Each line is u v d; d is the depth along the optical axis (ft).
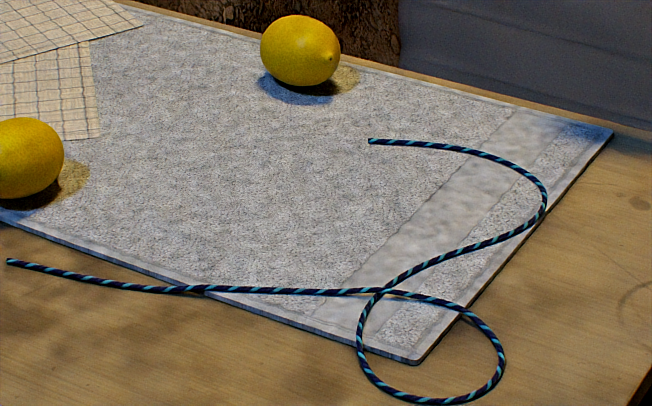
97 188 3.366
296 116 3.643
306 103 3.699
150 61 3.900
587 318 2.962
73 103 3.700
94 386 2.794
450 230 3.209
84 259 3.151
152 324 2.956
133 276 3.097
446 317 2.945
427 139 3.542
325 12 8.630
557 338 2.907
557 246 3.178
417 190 3.348
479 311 2.984
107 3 4.194
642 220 3.262
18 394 2.776
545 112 3.678
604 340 2.901
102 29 4.051
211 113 3.659
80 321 2.966
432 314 2.954
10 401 2.759
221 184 3.377
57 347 2.896
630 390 2.772
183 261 3.117
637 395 2.797
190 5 7.685
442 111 3.658
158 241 3.182
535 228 3.236
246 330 2.937
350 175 3.406
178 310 2.995
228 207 3.294
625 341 2.898
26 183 3.233
